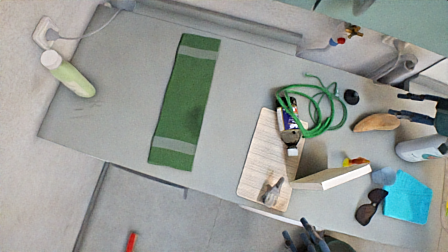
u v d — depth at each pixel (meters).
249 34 1.003
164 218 1.653
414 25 0.333
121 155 0.875
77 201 1.417
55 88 0.936
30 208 0.972
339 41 0.777
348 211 0.816
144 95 0.935
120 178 1.726
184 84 0.936
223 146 0.881
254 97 0.930
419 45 0.363
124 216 1.657
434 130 0.888
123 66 0.968
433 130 0.889
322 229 1.104
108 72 0.961
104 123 0.907
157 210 1.667
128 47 0.990
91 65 0.970
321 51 0.908
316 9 0.376
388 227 0.797
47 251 1.199
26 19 0.699
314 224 0.807
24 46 0.723
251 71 0.959
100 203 1.680
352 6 0.346
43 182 1.023
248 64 0.967
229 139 0.888
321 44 0.963
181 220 1.649
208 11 0.975
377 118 0.854
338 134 0.890
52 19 0.808
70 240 1.456
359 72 1.046
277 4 0.845
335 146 0.878
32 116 0.850
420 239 0.780
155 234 1.626
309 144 0.881
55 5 0.801
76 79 0.785
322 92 0.928
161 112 0.905
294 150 0.823
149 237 1.621
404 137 0.883
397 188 0.820
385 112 0.911
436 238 0.777
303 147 0.878
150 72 0.960
